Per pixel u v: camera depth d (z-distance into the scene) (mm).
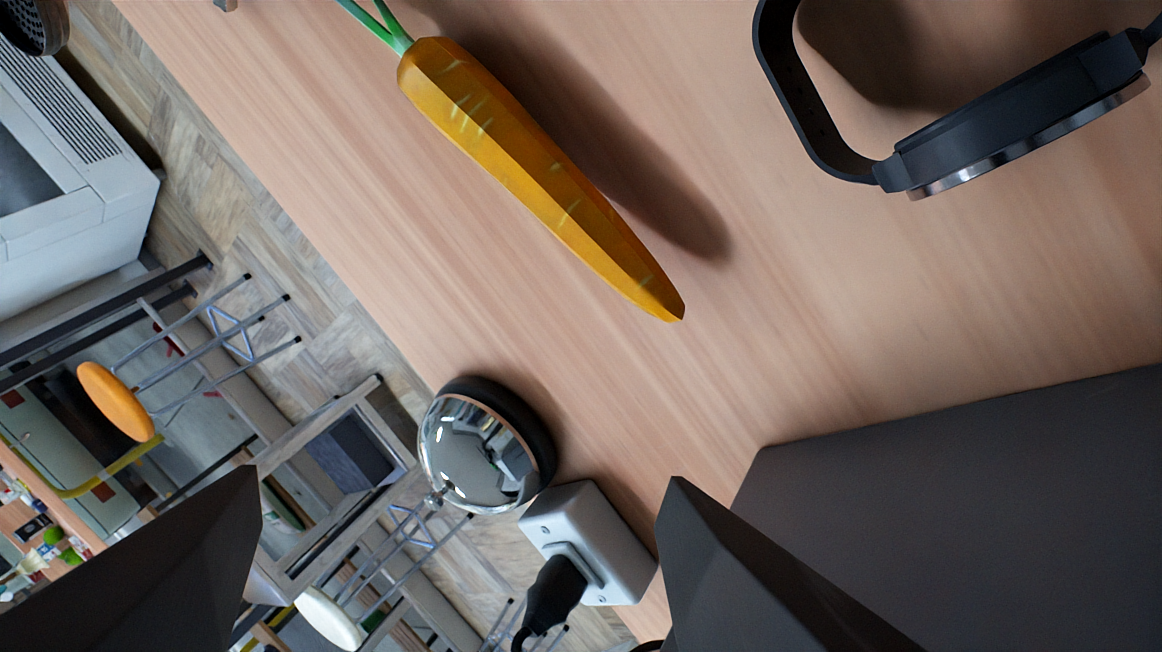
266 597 2015
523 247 285
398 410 2404
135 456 4268
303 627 5516
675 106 212
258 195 2088
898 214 194
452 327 347
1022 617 142
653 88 213
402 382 2272
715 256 236
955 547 169
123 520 4758
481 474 333
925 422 220
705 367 268
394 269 346
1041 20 153
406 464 2295
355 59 276
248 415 2467
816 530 209
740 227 224
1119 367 186
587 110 230
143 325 3372
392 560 3151
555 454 356
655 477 327
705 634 71
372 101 284
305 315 2374
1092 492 157
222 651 65
